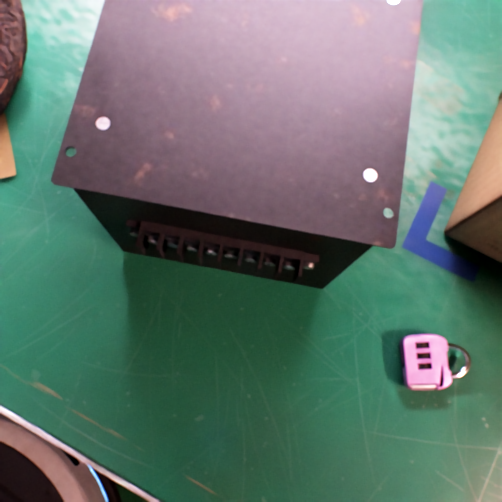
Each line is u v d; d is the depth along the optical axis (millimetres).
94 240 315
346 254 231
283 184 213
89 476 828
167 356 302
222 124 218
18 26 324
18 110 333
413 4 240
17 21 325
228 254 244
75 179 208
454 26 372
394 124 224
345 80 227
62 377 295
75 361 297
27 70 340
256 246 238
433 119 352
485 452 301
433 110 354
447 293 323
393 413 303
